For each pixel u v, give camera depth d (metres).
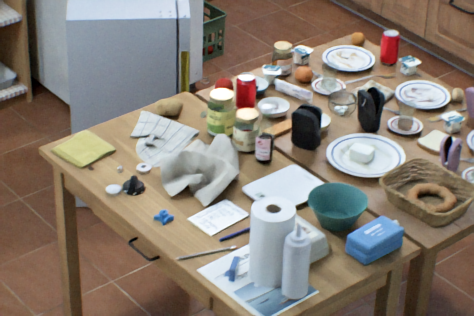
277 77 4.225
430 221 3.571
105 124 3.960
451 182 3.702
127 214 3.554
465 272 4.580
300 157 3.867
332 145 3.889
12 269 4.515
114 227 3.677
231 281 3.309
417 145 3.946
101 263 4.564
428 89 4.232
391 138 3.976
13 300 4.367
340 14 6.343
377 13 6.130
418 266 3.640
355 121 4.057
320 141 3.885
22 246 4.634
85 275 4.502
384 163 3.843
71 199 3.924
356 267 3.379
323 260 3.401
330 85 4.241
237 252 3.419
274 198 3.254
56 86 5.462
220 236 3.479
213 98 3.833
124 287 4.452
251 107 4.078
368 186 3.744
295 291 3.230
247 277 3.328
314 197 3.550
